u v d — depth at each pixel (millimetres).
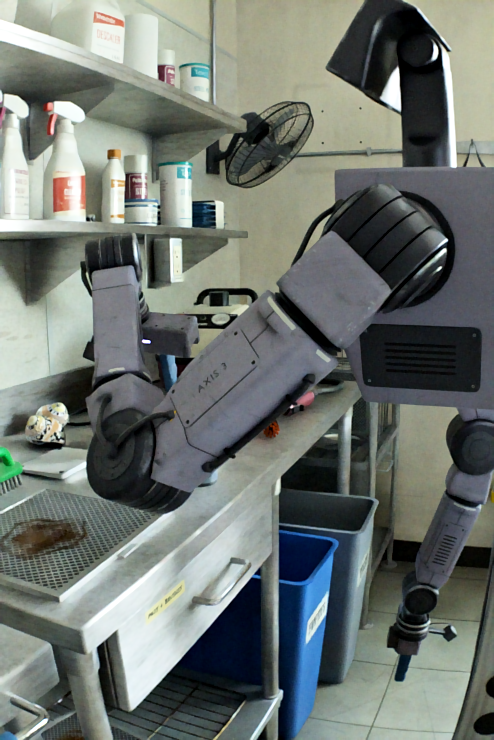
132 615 734
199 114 1666
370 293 548
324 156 2462
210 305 1790
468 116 2228
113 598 691
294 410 1498
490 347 654
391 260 545
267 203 2579
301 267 563
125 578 741
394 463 2479
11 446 1280
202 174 2291
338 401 1670
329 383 1893
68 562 761
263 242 2611
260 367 578
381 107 2347
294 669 1436
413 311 671
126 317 749
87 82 1272
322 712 1626
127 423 638
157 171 1965
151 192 1965
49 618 639
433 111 742
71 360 1633
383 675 1793
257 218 2605
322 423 1484
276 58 2466
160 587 783
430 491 2502
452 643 1933
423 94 744
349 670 1836
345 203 566
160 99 1476
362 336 704
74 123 1266
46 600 676
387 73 758
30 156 1408
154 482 620
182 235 1609
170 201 1697
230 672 1515
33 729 457
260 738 1514
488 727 762
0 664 518
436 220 619
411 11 667
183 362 1583
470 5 2132
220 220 1900
